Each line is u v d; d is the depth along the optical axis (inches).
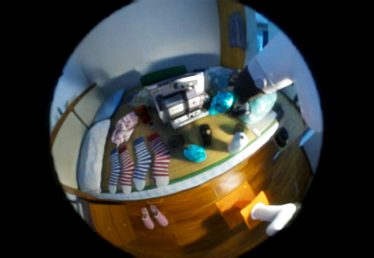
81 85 18.54
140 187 11.58
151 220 18.36
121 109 29.70
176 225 17.41
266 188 19.33
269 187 18.96
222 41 35.26
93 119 25.45
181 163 14.38
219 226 15.20
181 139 17.47
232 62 40.61
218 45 39.55
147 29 21.13
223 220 16.64
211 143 16.11
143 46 29.09
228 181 26.32
